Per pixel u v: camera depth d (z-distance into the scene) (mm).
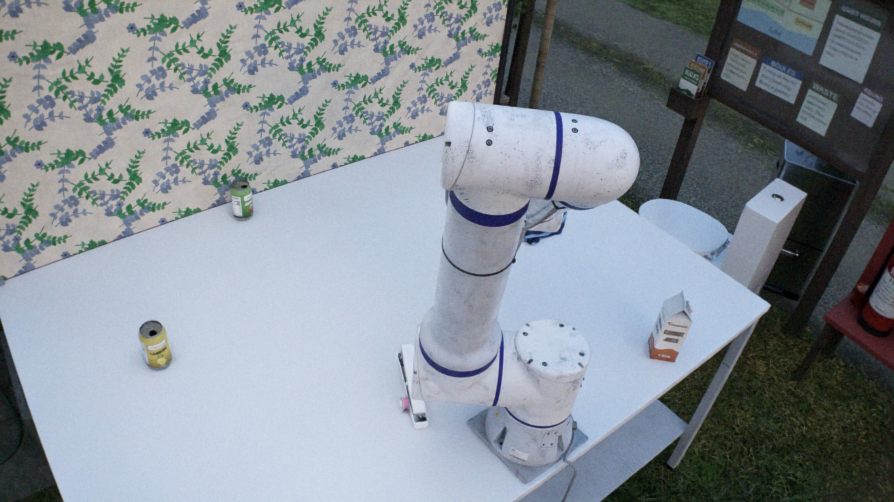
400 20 2145
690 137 3311
